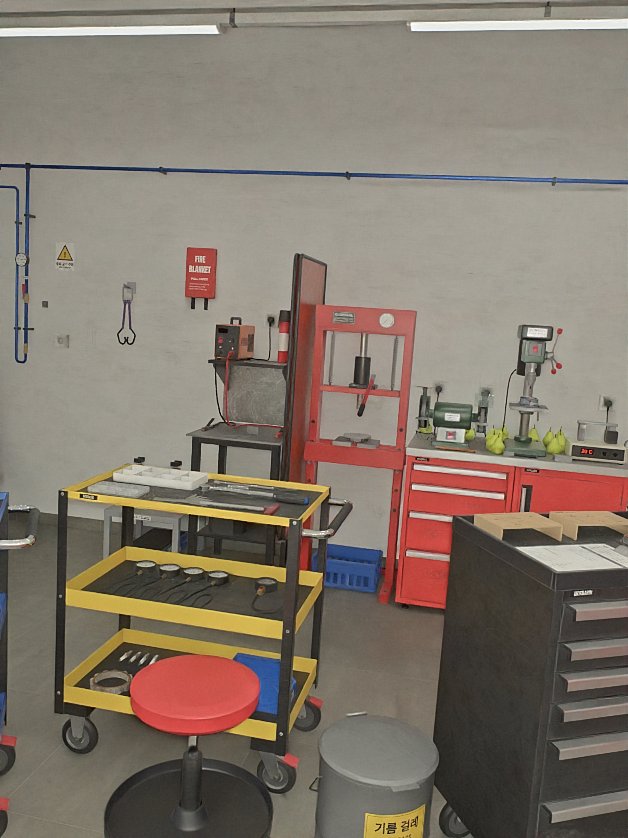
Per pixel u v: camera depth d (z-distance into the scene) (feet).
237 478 8.539
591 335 13.029
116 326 14.921
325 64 13.431
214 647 8.864
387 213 13.519
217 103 13.936
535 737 5.448
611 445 11.705
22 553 13.930
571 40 12.526
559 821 5.476
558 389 13.258
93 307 14.977
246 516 7.002
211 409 14.705
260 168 13.913
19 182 14.988
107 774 7.563
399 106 13.247
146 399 14.976
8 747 7.359
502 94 12.859
